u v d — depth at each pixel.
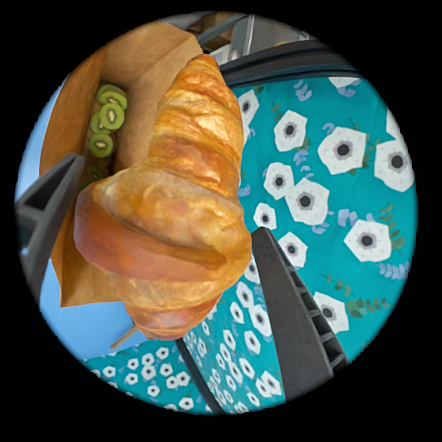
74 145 0.245
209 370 0.634
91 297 0.191
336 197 0.218
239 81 0.295
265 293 0.076
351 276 0.208
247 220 0.366
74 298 0.181
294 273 0.076
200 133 0.062
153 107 0.219
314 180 0.240
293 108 0.251
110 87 0.324
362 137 0.182
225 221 0.059
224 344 0.507
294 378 0.054
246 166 0.352
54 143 0.155
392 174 0.161
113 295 0.210
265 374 0.362
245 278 0.392
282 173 0.284
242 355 0.433
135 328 0.683
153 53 0.180
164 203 0.051
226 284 0.064
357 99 0.177
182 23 0.792
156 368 0.741
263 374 0.368
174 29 0.125
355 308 0.204
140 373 0.703
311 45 0.172
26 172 0.351
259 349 0.373
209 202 0.056
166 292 0.057
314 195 0.243
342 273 0.218
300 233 0.268
